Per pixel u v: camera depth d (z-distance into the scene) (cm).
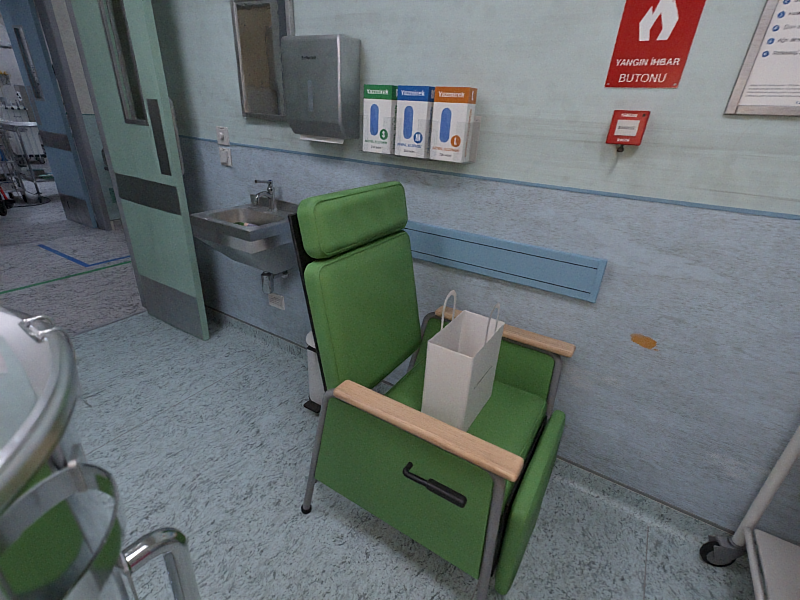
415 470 111.7
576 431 161.1
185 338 255.7
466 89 130.5
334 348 123.9
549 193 136.7
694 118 111.4
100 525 49.3
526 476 119.1
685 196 118.0
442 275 169.3
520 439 128.0
